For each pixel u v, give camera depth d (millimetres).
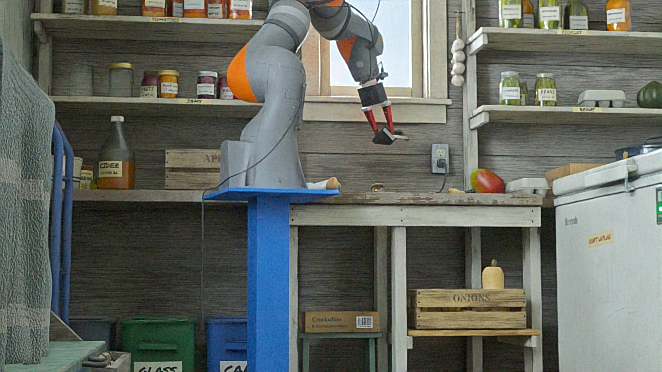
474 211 3469
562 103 4032
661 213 2757
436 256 3913
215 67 3872
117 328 3739
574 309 3389
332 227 3872
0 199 755
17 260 826
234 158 3044
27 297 892
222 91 3708
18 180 832
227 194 3019
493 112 3726
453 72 3911
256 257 3039
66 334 2724
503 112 3726
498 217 3478
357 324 3530
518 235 3961
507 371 3906
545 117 3838
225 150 3073
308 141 3891
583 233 3318
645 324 2857
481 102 3992
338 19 3489
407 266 3895
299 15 3236
